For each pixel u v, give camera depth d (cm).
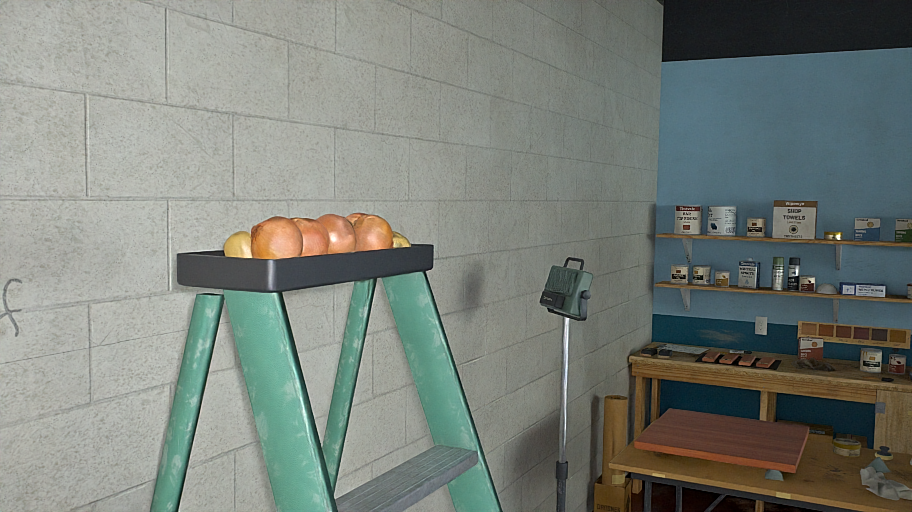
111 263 166.8
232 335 199.1
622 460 332.1
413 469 128.3
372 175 249.4
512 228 344.8
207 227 189.9
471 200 309.5
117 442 170.4
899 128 488.6
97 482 166.6
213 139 190.1
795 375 467.3
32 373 152.5
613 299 479.7
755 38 521.9
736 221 534.1
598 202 445.5
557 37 379.1
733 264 536.7
